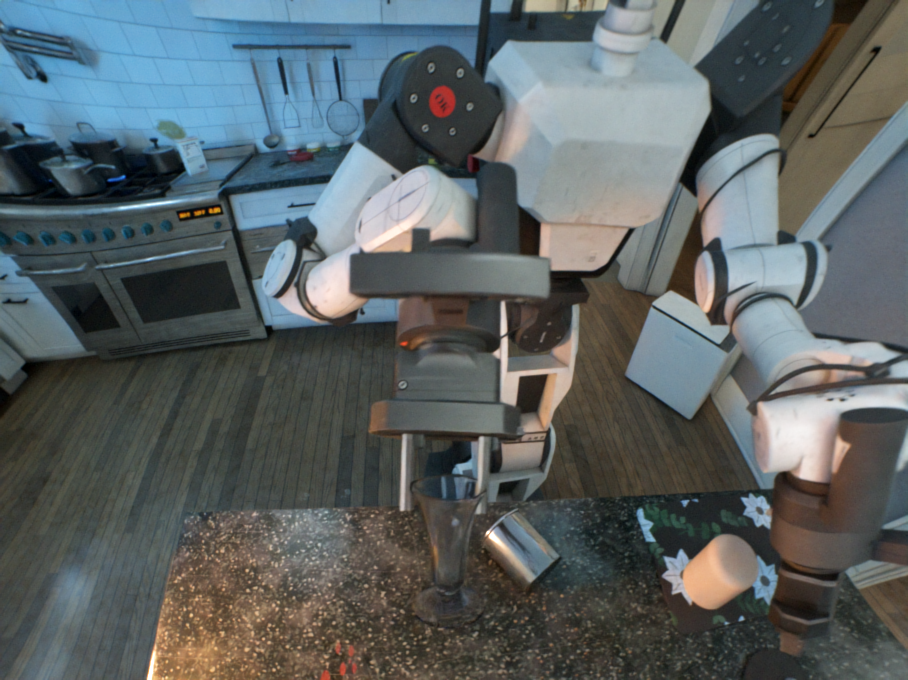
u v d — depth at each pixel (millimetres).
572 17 469
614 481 1762
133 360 2289
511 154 430
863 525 261
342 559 560
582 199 464
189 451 1853
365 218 354
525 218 516
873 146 1212
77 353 2323
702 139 458
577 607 521
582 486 1746
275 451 1848
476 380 324
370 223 347
